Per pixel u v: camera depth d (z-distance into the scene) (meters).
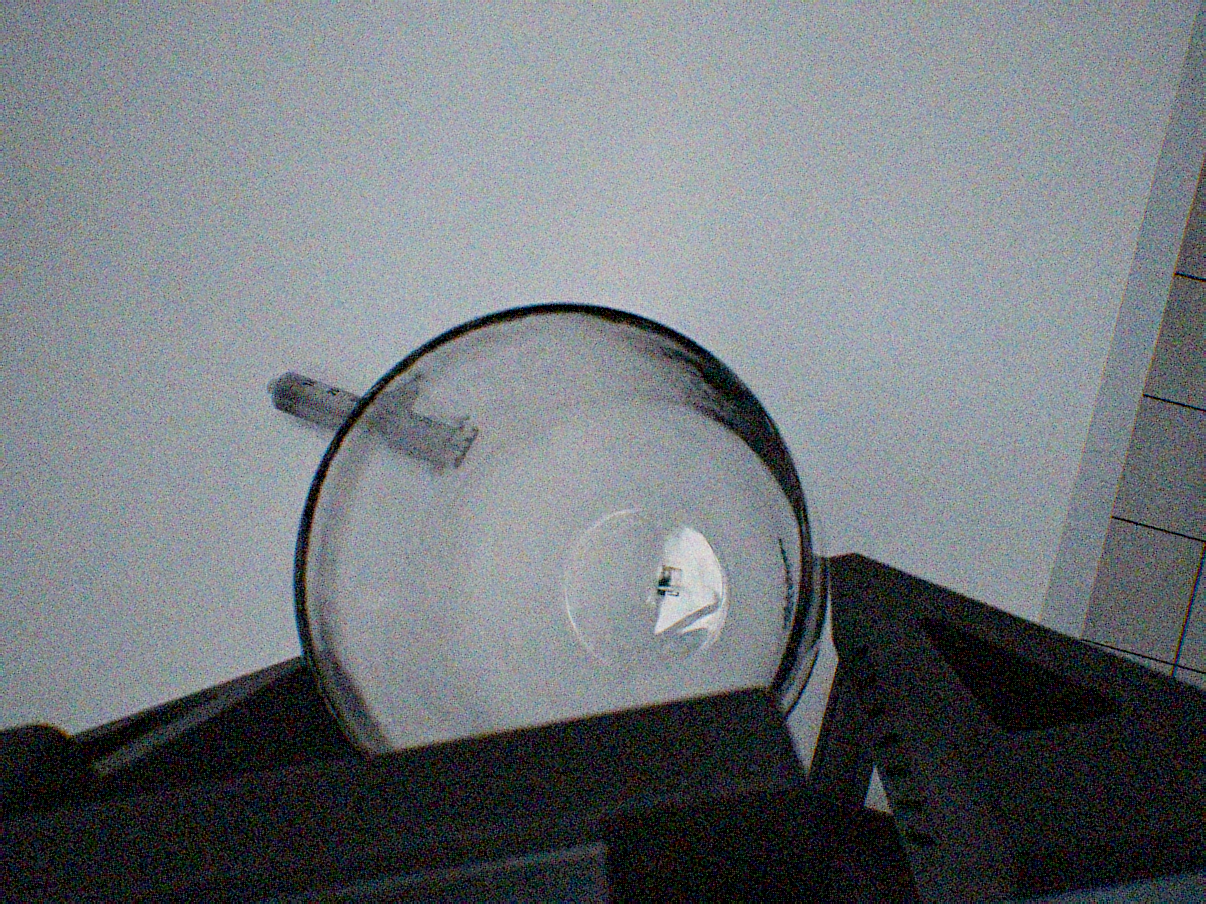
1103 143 0.458
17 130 0.490
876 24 0.466
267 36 0.484
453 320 0.473
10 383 0.486
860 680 0.090
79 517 0.481
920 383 0.459
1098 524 0.455
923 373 0.459
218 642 0.475
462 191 0.475
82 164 0.487
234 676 0.474
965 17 0.464
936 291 0.460
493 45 0.477
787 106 0.467
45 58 0.490
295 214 0.480
